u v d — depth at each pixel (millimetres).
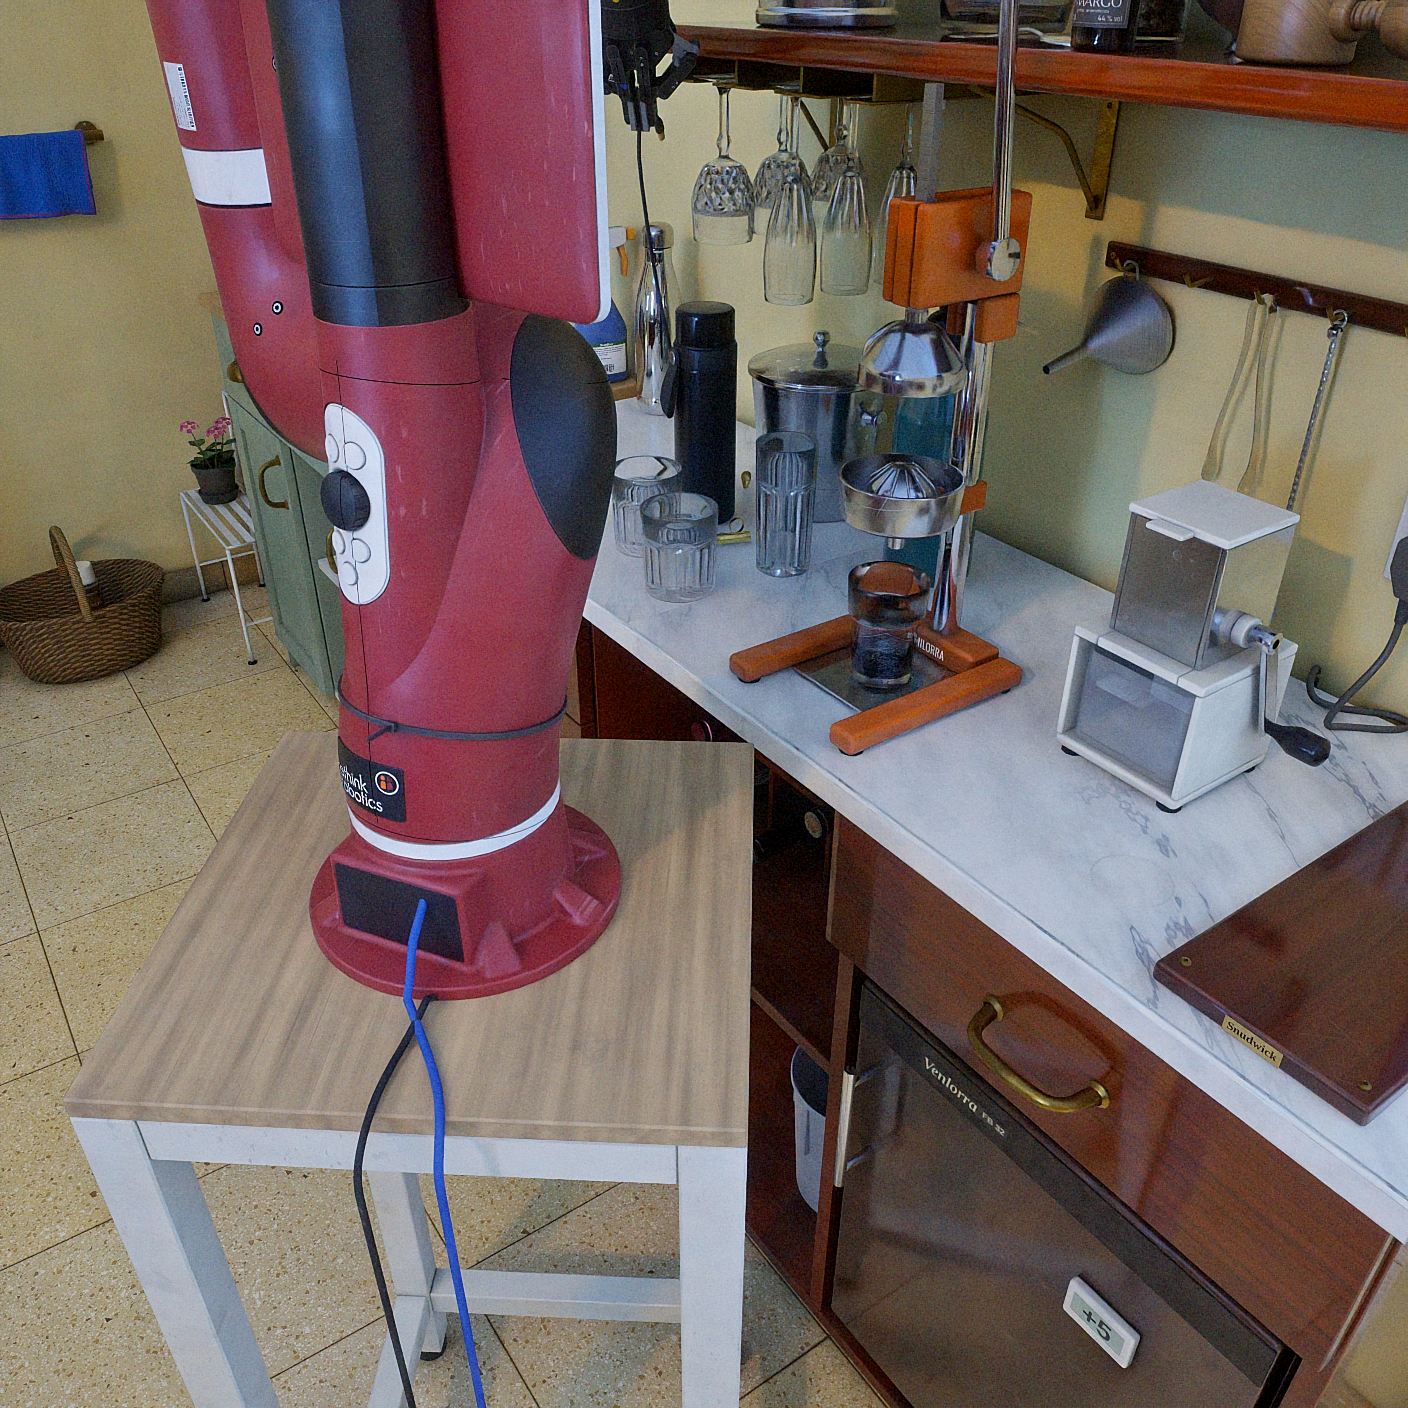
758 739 1047
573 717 1407
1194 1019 750
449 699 680
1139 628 919
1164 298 1116
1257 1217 750
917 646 1133
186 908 813
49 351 2717
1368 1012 733
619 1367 1427
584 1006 738
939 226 878
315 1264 1539
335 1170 1661
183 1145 693
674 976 760
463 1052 707
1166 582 886
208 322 2886
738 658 1090
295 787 932
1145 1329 909
